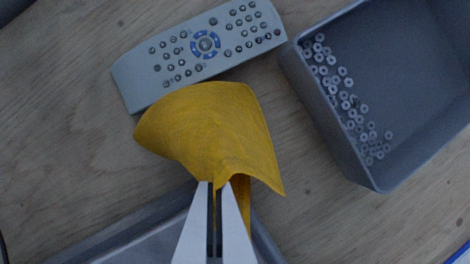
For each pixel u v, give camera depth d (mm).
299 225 338
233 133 194
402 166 290
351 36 335
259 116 298
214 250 222
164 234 219
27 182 317
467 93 332
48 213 320
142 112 325
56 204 320
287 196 336
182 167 329
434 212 349
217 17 303
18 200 317
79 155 322
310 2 335
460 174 351
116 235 242
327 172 339
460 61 340
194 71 303
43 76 317
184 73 302
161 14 325
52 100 319
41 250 319
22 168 317
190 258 96
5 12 331
